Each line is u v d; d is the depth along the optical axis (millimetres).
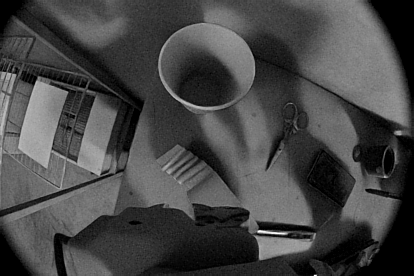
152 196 253
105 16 253
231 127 261
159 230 52
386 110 218
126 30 294
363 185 262
